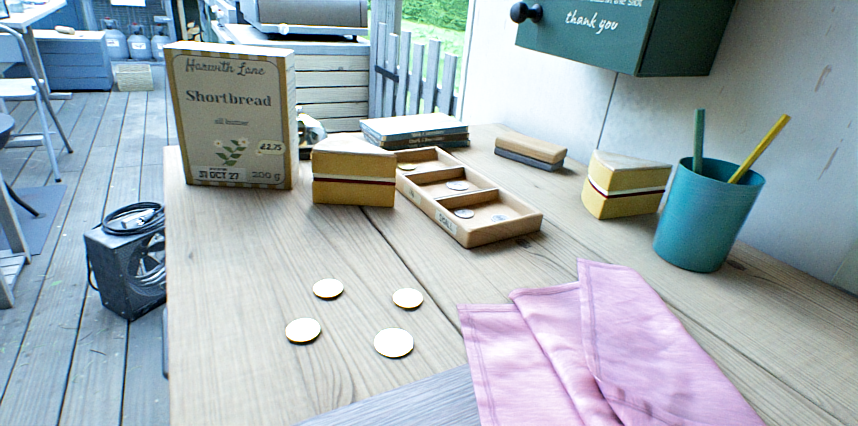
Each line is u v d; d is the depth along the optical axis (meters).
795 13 0.436
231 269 0.378
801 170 0.450
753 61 0.474
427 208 0.489
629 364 0.314
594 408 0.265
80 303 1.598
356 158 0.476
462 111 0.980
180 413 0.254
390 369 0.296
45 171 2.502
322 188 0.490
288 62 0.470
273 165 0.507
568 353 0.305
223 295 0.347
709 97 0.518
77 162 2.642
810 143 0.440
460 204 0.506
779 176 0.467
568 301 0.376
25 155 2.666
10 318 1.505
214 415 0.255
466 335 0.329
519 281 0.398
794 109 0.448
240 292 0.352
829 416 0.292
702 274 0.435
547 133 0.759
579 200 0.567
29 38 3.432
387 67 1.984
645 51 0.451
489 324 0.342
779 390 0.309
